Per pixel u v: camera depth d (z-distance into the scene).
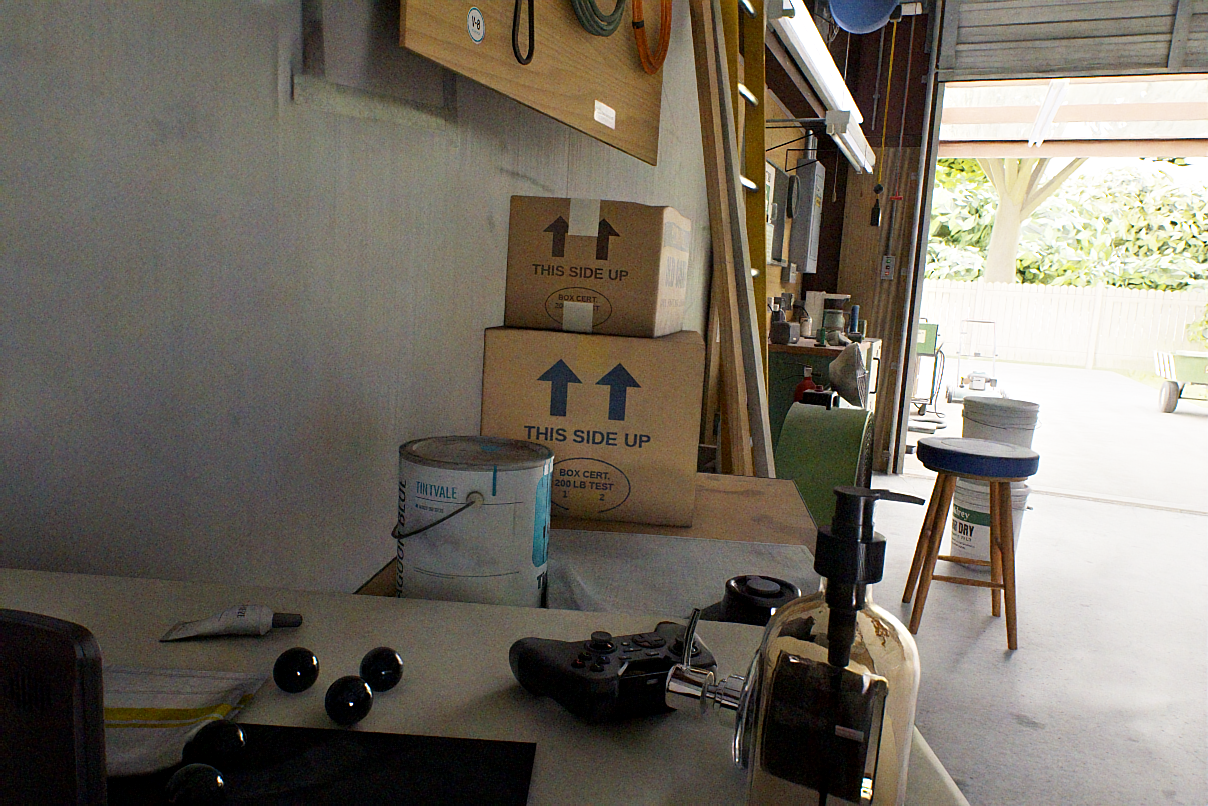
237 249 1.319
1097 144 9.301
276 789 0.493
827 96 4.547
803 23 3.600
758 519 1.448
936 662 2.708
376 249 1.628
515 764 0.533
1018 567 3.774
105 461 1.152
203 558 1.324
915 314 5.565
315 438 1.528
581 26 1.854
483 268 2.006
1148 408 11.004
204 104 1.238
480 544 0.864
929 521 3.125
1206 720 2.423
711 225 2.411
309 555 1.550
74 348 1.095
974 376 10.191
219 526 1.346
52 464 1.085
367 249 1.603
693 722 0.610
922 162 5.358
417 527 0.874
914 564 3.186
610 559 1.182
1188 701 2.537
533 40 1.619
